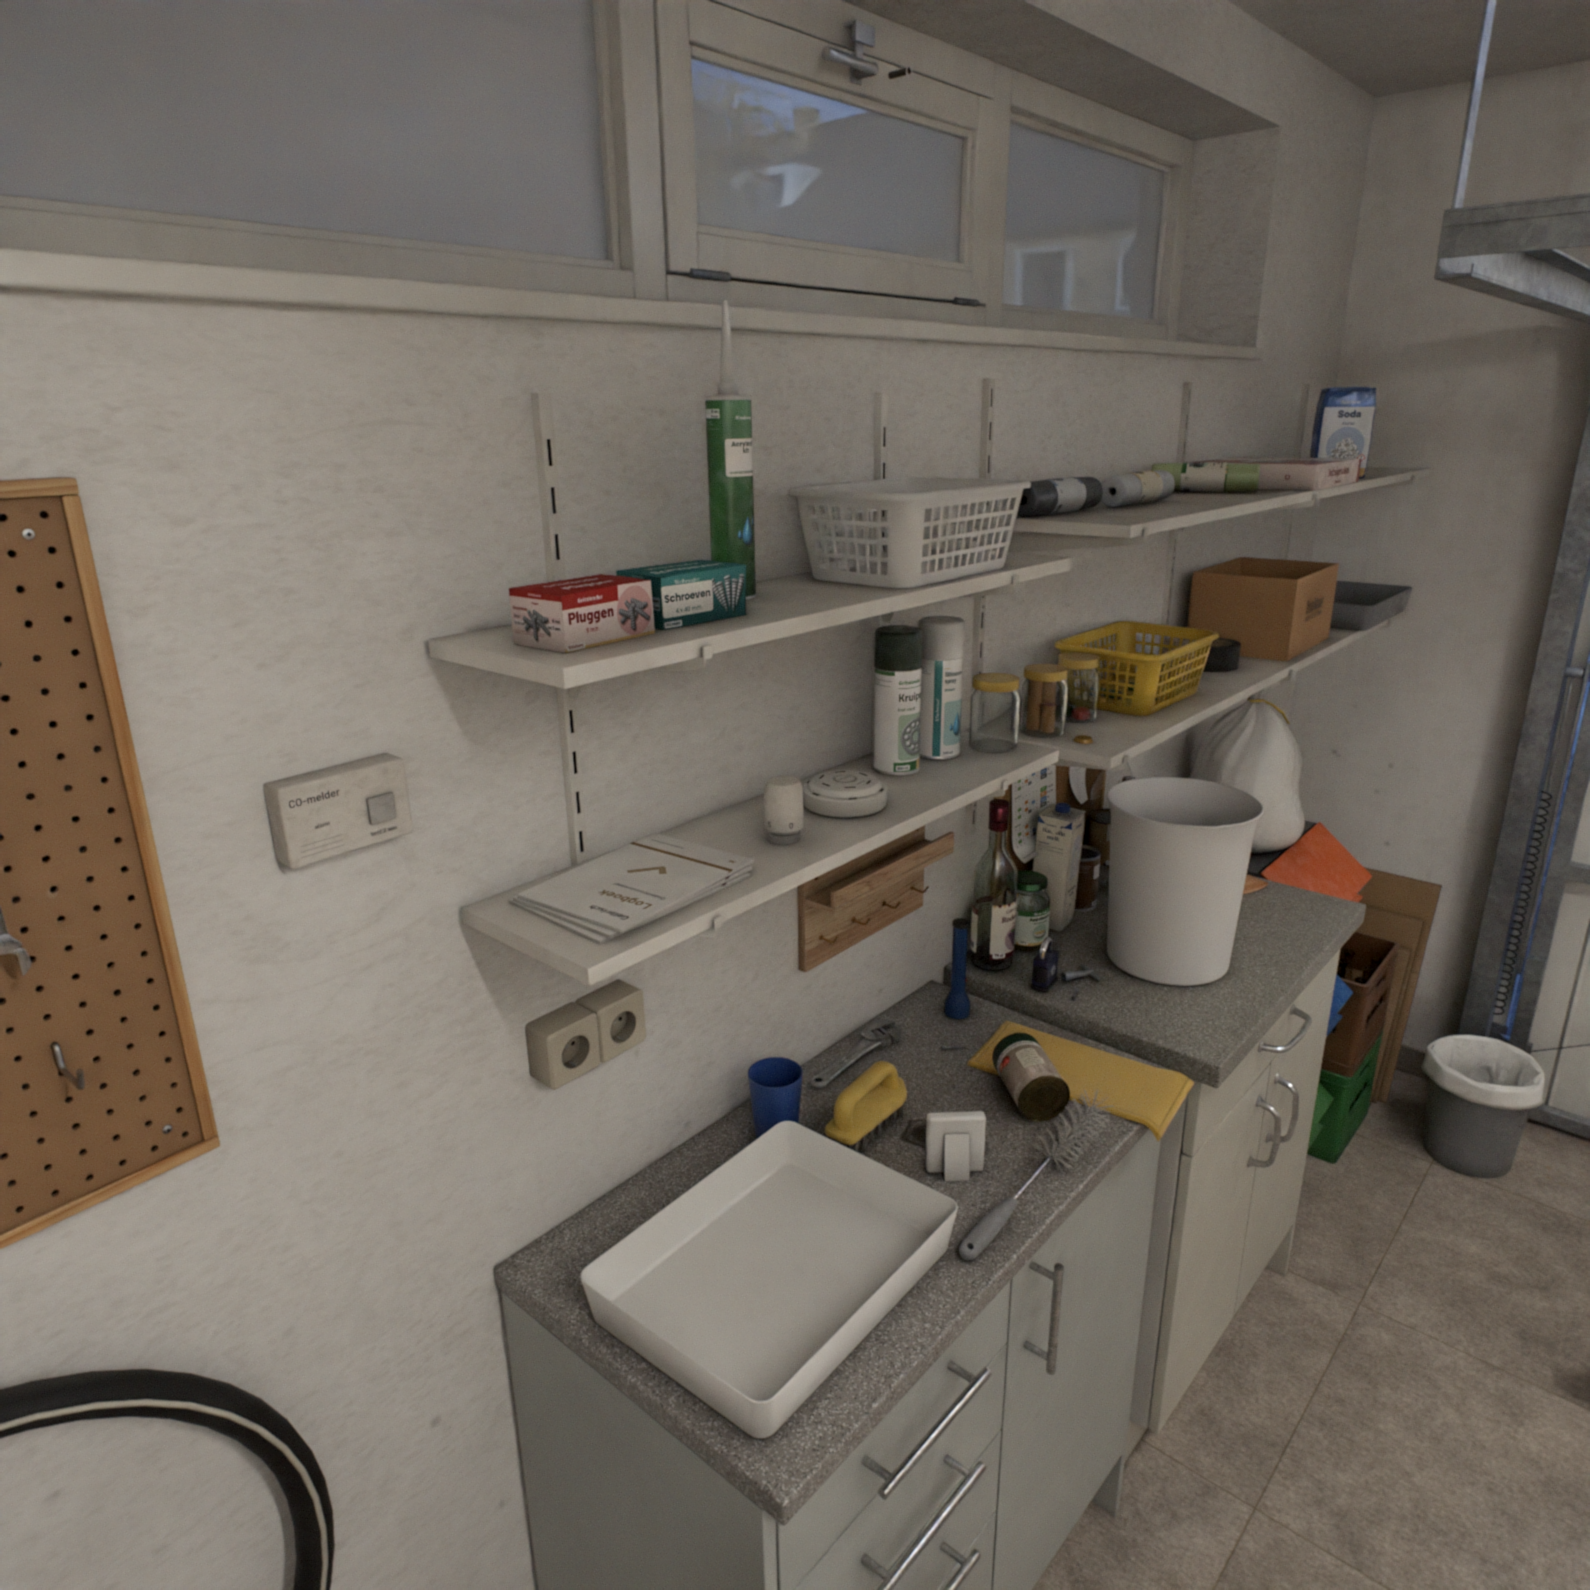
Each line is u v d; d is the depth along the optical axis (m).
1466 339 2.664
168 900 0.931
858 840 1.299
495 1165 1.264
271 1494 1.128
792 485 1.403
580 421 1.143
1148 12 1.810
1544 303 1.477
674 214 1.395
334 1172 1.106
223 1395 1.002
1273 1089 2.023
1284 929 2.058
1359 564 2.944
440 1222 1.221
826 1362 1.115
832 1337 1.107
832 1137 1.460
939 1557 1.367
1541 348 2.573
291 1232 1.084
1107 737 1.754
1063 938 2.037
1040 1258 1.415
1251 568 2.525
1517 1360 2.233
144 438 0.848
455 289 0.990
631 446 1.199
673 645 1.006
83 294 0.799
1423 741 2.950
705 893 1.154
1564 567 2.559
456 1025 1.182
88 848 0.856
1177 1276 1.801
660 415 1.220
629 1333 1.156
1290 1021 2.015
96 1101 0.899
